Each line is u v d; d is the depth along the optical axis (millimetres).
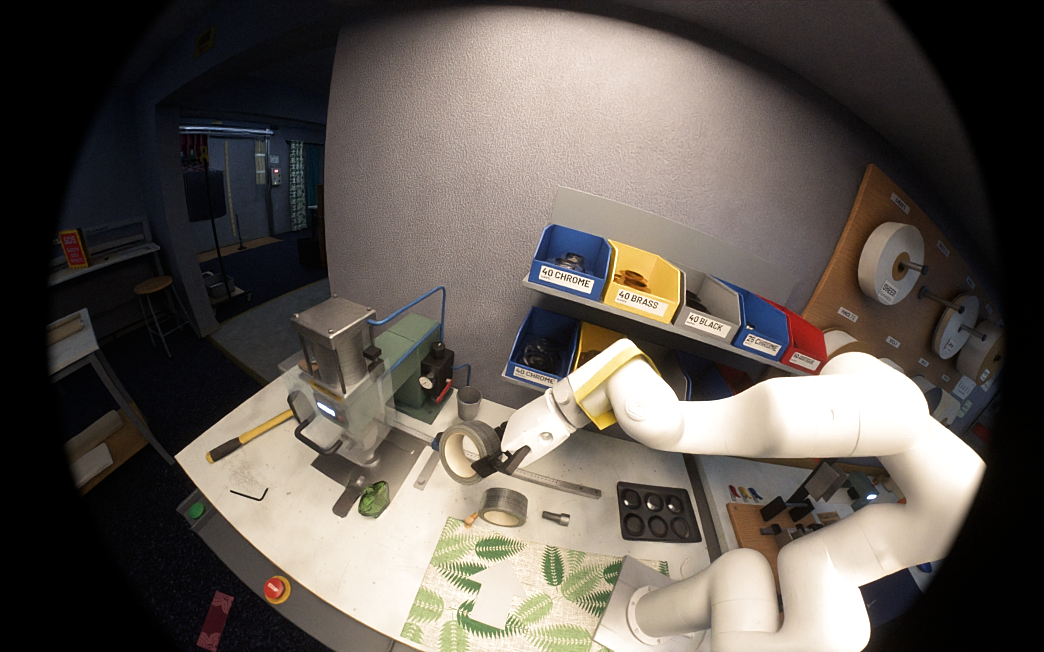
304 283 2796
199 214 1398
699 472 699
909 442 91
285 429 529
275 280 2672
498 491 485
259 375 1460
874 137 278
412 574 363
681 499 614
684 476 696
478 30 408
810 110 320
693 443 287
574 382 340
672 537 510
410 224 650
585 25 370
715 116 397
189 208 1287
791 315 469
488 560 424
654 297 387
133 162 803
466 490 559
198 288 1389
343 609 266
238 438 428
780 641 108
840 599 96
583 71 419
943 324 310
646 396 254
